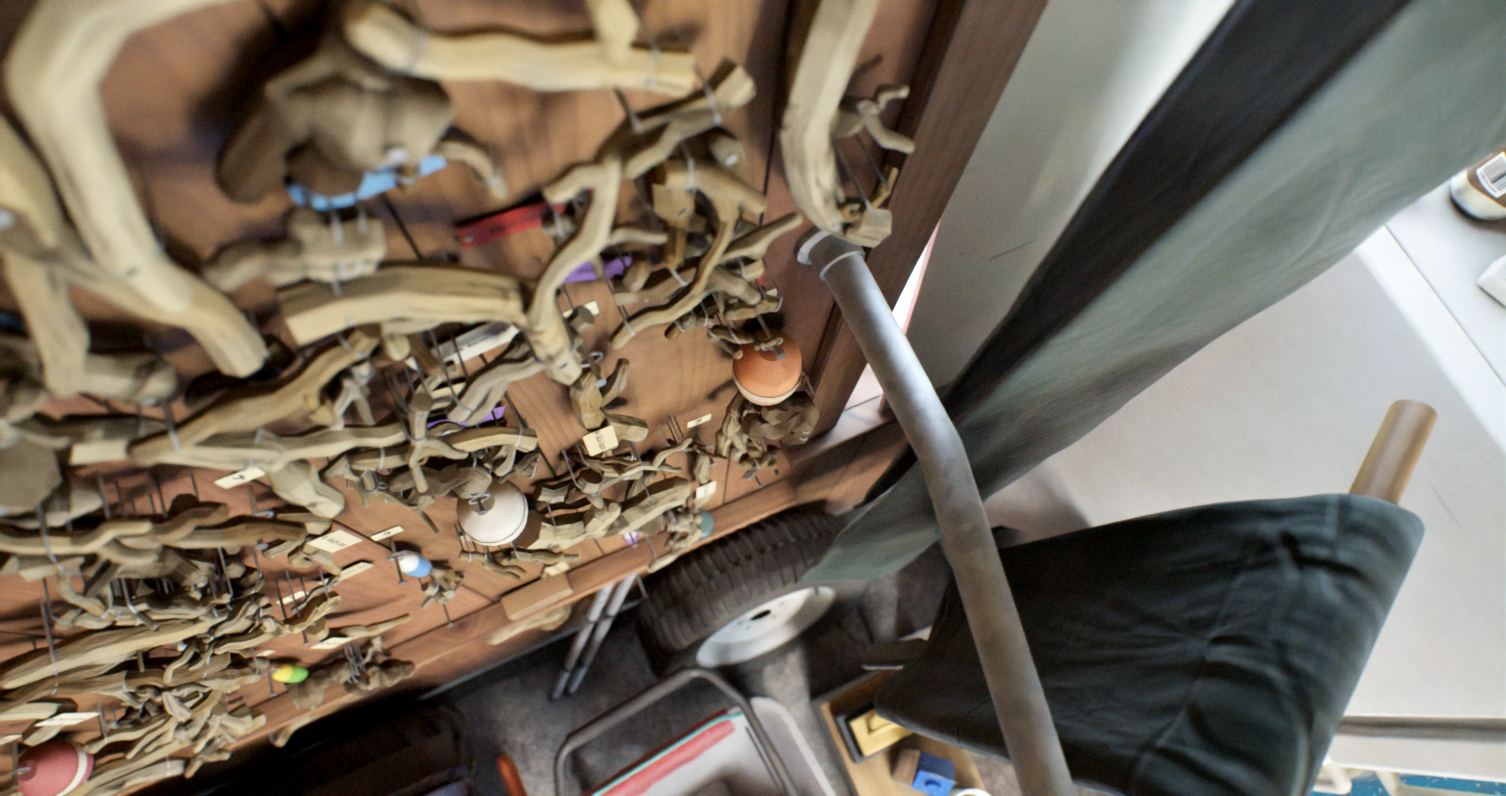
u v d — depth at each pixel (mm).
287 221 362
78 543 499
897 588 2333
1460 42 335
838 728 1800
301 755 2125
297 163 345
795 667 2253
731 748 1815
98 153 290
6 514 486
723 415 1050
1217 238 478
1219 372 1097
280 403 470
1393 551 610
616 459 895
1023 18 510
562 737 2169
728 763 1843
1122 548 841
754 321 816
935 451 643
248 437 509
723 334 707
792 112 452
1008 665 594
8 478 468
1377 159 428
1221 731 581
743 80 415
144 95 335
